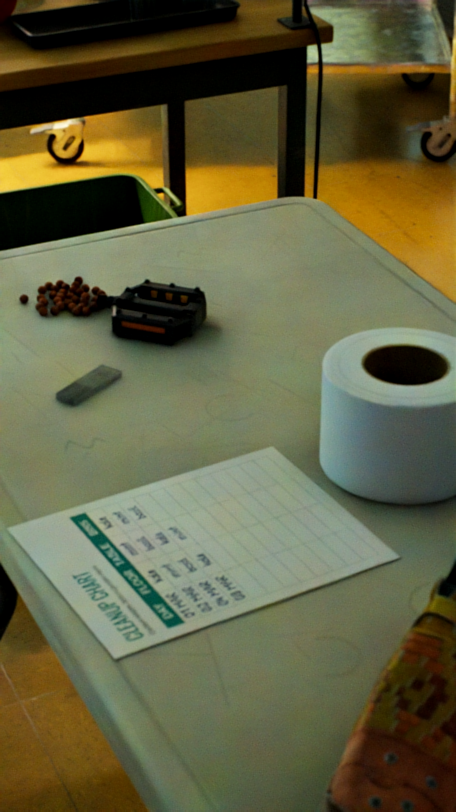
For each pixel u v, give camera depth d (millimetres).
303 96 2681
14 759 2351
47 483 1601
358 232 2090
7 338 1855
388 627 1407
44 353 1824
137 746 1285
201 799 1234
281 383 1764
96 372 1787
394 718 1193
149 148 4319
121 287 1962
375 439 1537
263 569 1476
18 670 2519
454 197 4035
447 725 1196
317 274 1988
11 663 2533
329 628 1406
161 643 1391
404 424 1521
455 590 1254
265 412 1713
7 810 2265
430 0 4549
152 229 2103
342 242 2065
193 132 4414
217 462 1631
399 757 1178
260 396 1741
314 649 1383
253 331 1865
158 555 1496
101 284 1969
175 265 2012
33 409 1721
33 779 2316
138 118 4505
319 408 1719
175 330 1823
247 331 1865
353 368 1571
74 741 2383
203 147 4323
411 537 1520
